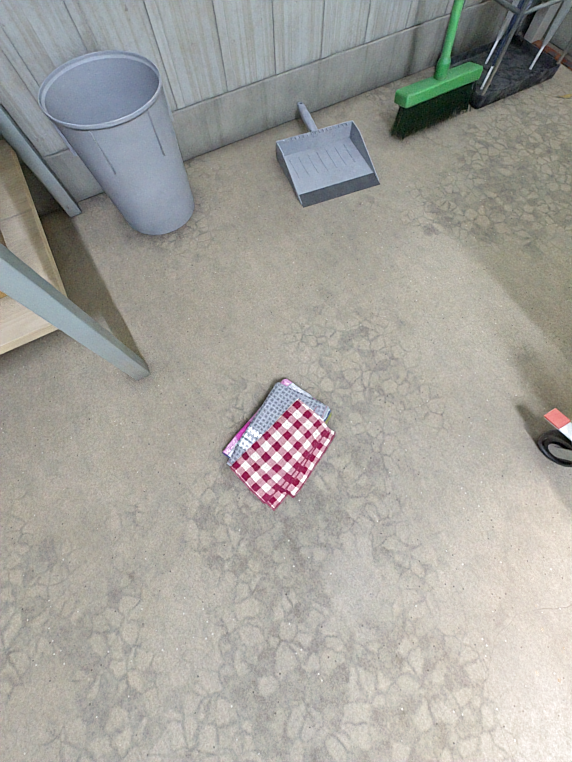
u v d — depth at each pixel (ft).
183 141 2.770
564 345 2.217
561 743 1.504
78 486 1.945
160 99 1.925
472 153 2.896
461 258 2.491
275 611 1.705
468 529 1.827
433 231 2.589
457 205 2.682
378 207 2.689
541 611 1.685
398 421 2.051
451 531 1.825
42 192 2.571
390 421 2.052
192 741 1.528
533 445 1.984
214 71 2.479
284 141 2.764
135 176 2.104
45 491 1.938
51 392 2.161
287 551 1.803
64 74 1.988
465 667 1.609
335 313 2.338
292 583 1.749
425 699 1.568
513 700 1.561
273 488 1.878
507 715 1.542
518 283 2.401
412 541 1.810
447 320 2.302
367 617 1.689
